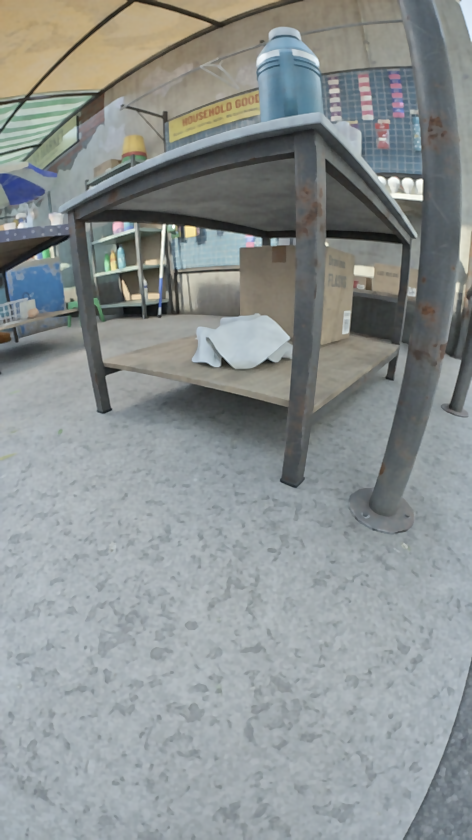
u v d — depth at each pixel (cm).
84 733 23.2
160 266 255.2
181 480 56.5
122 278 304.1
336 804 17.0
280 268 80.4
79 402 92.5
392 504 44.1
